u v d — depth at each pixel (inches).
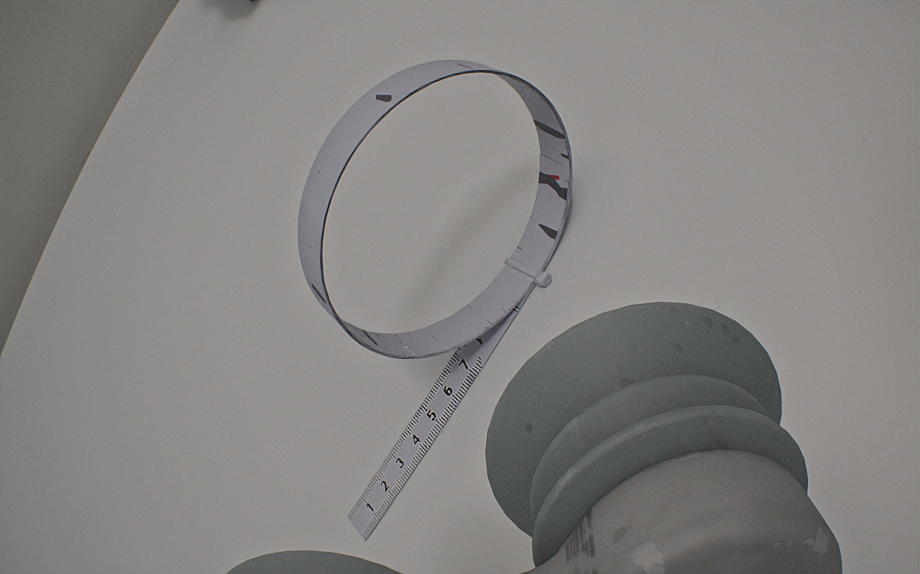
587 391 2.29
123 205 17.26
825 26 6.53
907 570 4.57
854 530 4.94
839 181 6.00
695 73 7.44
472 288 8.47
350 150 5.48
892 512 4.79
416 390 8.49
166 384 12.53
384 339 7.23
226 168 13.71
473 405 7.89
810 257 5.99
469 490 7.53
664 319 2.29
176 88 17.62
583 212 7.81
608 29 8.47
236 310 11.65
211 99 15.59
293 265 10.98
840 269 5.76
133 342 14.10
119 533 12.22
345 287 9.97
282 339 10.53
